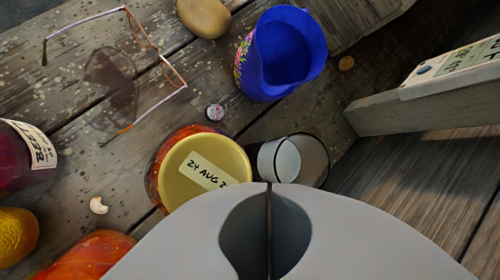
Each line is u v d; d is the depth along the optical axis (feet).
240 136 1.093
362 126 1.230
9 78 0.833
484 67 0.632
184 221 0.170
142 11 1.003
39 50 0.870
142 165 0.944
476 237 0.613
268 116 1.147
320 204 0.205
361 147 1.392
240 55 0.855
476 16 1.849
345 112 1.258
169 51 1.025
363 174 1.167
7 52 0.838
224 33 1.060
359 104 1.193
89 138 0.894
